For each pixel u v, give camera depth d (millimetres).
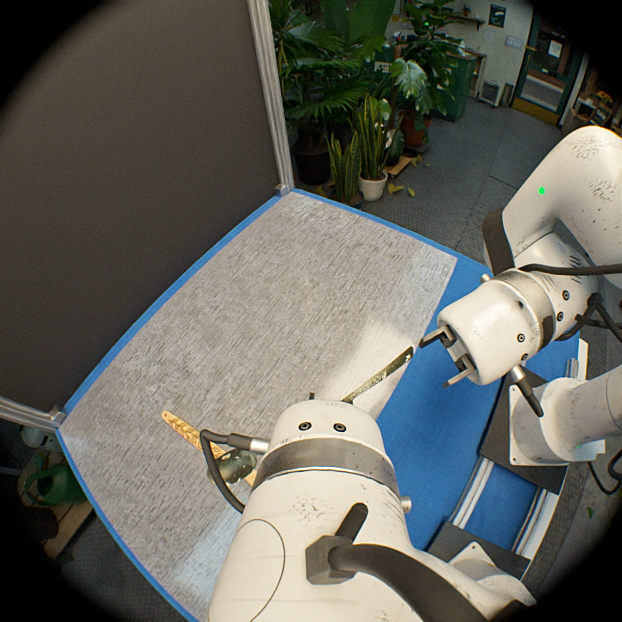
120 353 465
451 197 1783
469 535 243
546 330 151
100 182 316
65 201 281
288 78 1543
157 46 254
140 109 303
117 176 336
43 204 252
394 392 394
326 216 633
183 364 445
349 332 458
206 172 484
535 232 167
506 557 212
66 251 316
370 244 570
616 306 1144
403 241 569
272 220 641
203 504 315
